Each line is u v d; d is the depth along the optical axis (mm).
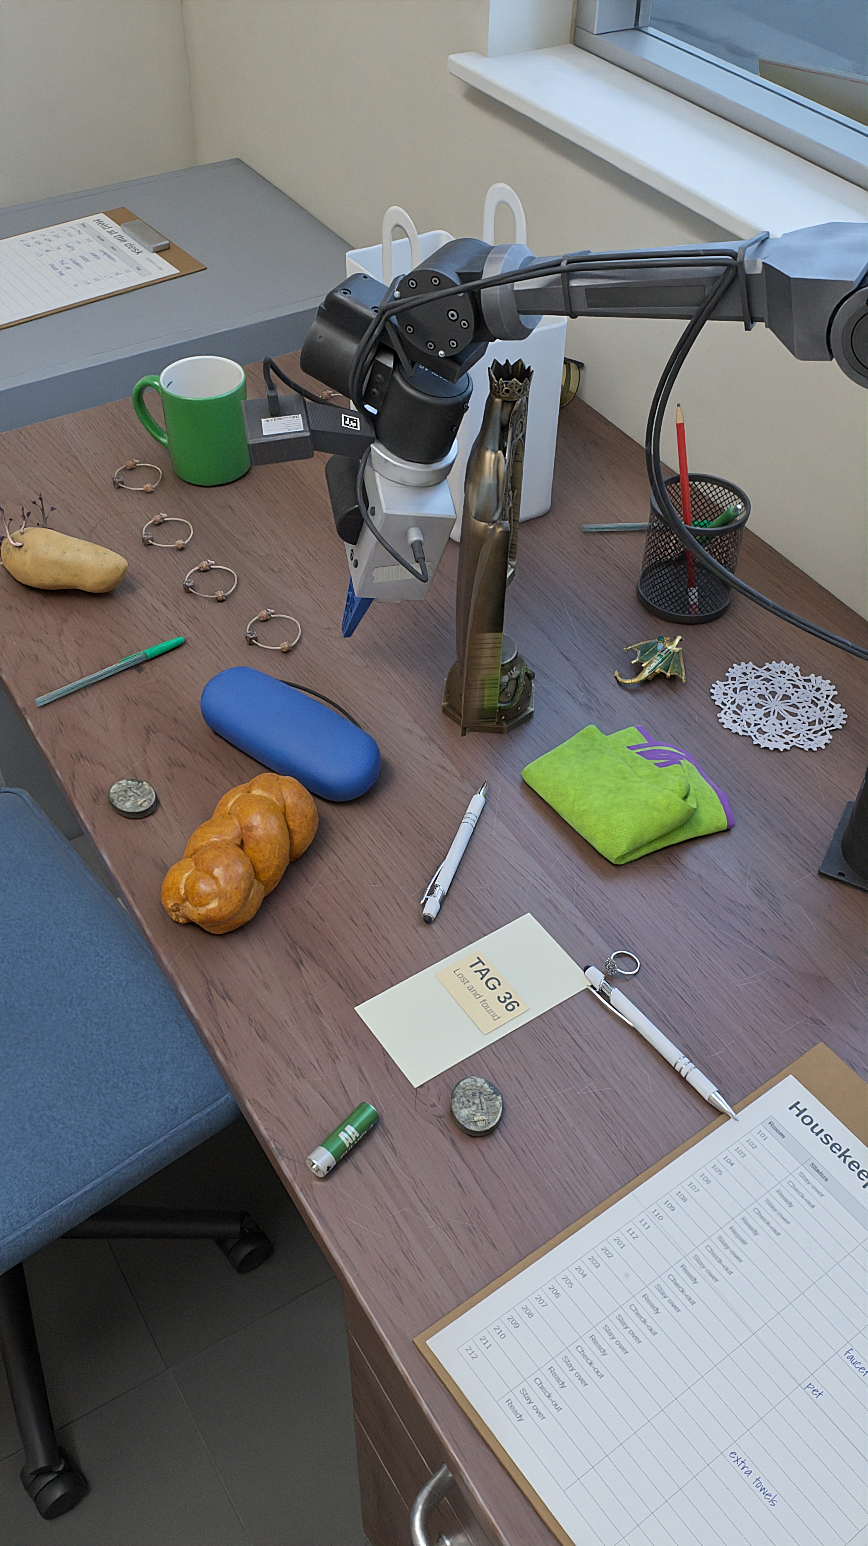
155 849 944
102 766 1001
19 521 1217
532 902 918
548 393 1144
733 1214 756
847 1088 816
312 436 877
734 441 1209
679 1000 863
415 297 781
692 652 1106
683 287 728
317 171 1715
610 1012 856
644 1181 771
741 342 1152
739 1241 744
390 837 957
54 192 1961
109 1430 1362
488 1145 788
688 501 1110
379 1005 855
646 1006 860
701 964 884
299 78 1663
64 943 1221
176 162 2031
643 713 1053
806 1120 799
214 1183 1560
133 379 1517
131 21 1864
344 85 1573
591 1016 853
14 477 1267
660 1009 858
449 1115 802
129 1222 1420
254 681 1012
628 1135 795
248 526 1217
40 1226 1048
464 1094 803
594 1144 790
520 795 988
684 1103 810
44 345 1508
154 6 1867
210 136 1967
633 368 1298
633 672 1087
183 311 1570
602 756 979
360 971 875
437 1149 786
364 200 1636
